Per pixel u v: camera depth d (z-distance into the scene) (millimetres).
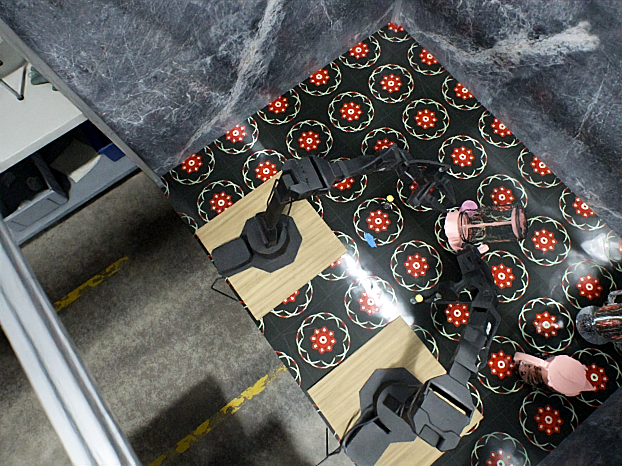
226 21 1080
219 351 2005
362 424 1119
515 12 1142
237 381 1963
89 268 2145
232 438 1893
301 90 1531
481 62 1365
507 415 1196
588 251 1324
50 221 2021
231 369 1979
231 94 1335
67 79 922
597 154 1207
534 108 1298
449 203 1386
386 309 1293
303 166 980
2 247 245
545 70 1178
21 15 759
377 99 1509
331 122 1488
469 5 1260
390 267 1331
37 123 1365
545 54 1145
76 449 211
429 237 1355
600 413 1161
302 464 1853
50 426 1933
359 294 1309
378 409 1121
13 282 237
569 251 1326
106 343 2034
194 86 1197
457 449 1175
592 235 1339
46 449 1906
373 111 1496
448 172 1418
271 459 1863
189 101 1234
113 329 2052
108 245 2178
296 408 1921
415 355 1236
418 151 1444
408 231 1363
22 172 2089
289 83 1498
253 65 1290
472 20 1286
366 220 1379
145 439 1904
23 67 1431
